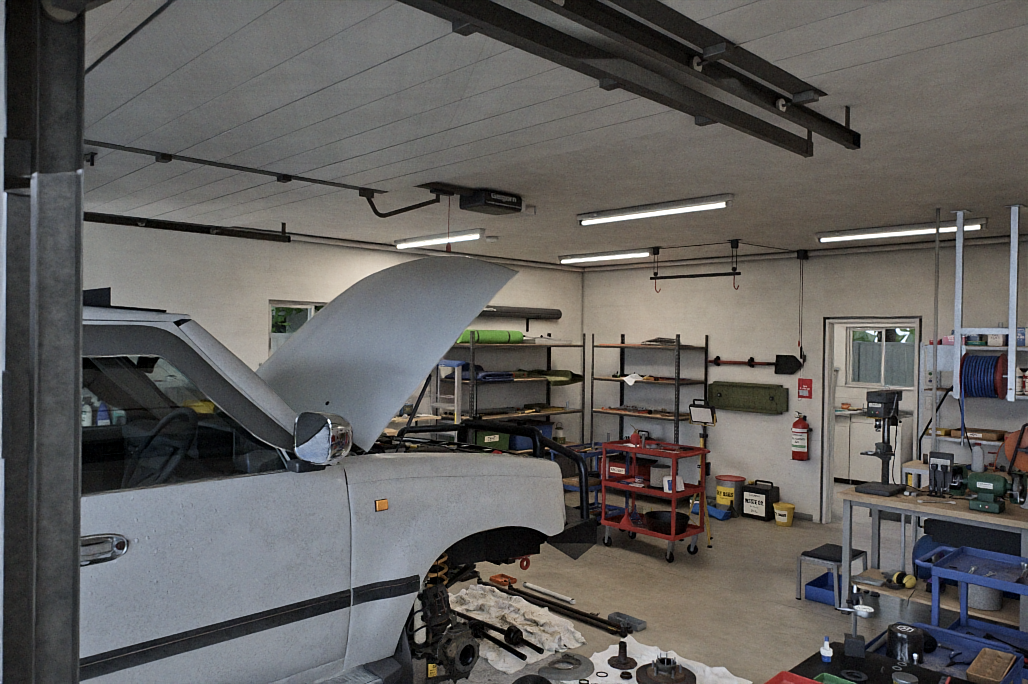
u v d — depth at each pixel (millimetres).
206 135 3022
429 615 3514
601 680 3921
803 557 5210
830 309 7358
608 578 5616
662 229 6205
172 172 3731
